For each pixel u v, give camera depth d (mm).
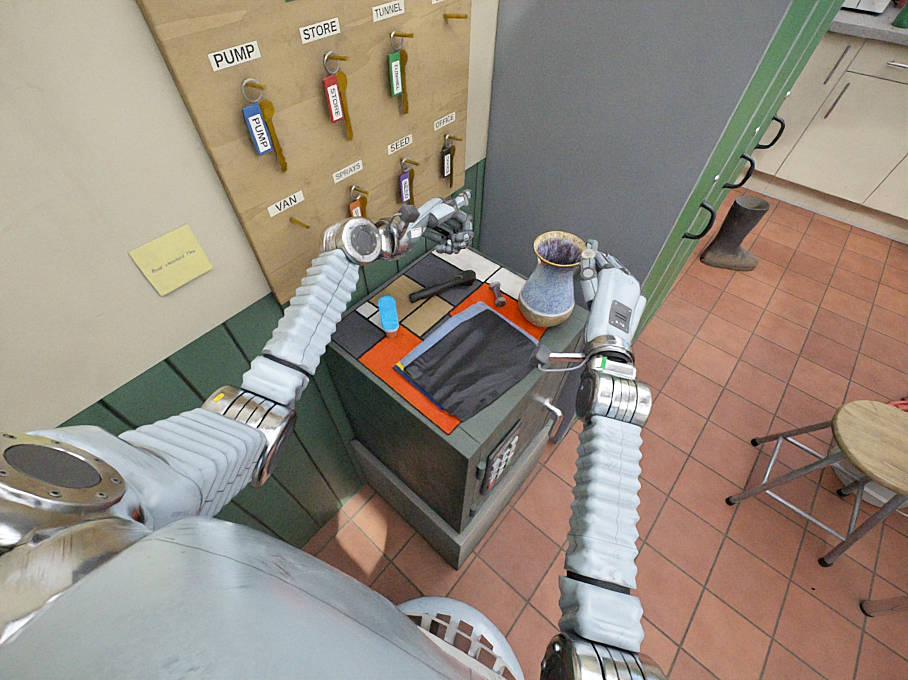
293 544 1295
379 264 891
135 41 409
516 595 1281
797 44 784
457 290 902
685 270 2212
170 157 485
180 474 245
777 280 2166
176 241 536
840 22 1966
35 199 414
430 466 845
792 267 2229
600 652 353
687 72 630
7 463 153
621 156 771
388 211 793
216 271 606
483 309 853
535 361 516
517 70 805
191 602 92
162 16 399
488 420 708
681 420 1658
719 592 1288
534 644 1205
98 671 75
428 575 1314
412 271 940
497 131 918
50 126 395
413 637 125
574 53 719
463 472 723
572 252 743
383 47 600
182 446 303
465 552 1201
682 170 716
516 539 1381
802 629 1230
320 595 117
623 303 565
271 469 462
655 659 1185
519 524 1411
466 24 698
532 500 1461
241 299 665
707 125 653
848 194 2346
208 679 75
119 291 519
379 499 1461
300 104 550
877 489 1401
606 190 831
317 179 632
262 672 79
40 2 351
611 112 736
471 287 908
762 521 1419
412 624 146
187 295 591
